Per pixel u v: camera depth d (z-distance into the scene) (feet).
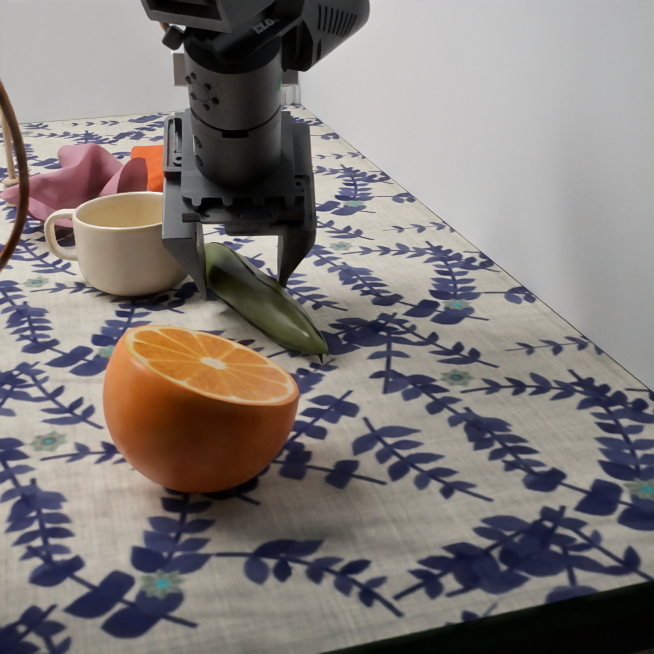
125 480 1.771
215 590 1.501
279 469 1.794
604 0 2.002
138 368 1.573
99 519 1.668
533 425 1.916
